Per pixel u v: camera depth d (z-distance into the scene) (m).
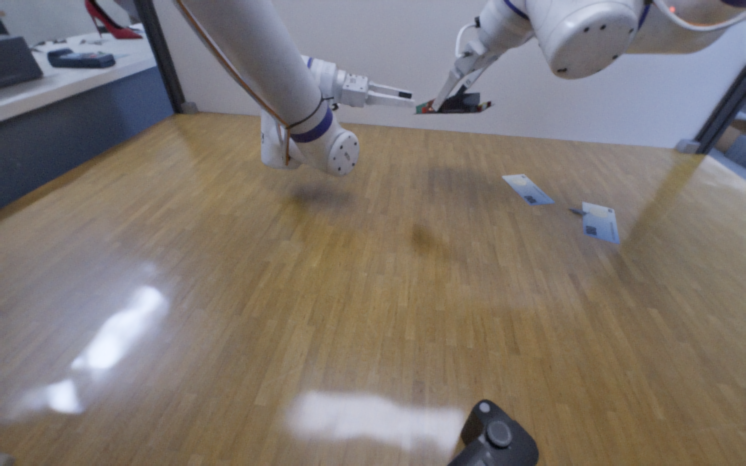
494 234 0.713
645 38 0.433
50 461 0.372
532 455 0.317
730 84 0.962
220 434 0.397
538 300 0.572
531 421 0.417
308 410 0.421
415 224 0.735
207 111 1.263
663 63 0.954
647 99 1.018
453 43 1.000
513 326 0.529
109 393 0.432
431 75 1.066
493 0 0.540
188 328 0.512
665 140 1.086
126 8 2.498
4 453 0.377
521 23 0.531
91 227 0.700
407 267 0.628
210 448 0.386
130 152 0.980
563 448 0.394
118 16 2.663
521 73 1.024
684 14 0.404
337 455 0.383
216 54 0.423
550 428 0.411
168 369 0.459
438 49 1.016
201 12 0.396
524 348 0.498
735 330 0.532
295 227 0.716
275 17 0.445
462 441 0.398
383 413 0.420
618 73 0.986
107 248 0.650
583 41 0.398
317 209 0.772
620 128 1.083
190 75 1.184
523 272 0.625
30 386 0.437
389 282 0.597
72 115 0.972
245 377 0.453
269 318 0.530
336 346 0.493
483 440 0.327
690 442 0.402
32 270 0.600
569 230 0.731
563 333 0.520
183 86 1.214
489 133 1.157
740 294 0.594
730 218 0.782
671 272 0.634
